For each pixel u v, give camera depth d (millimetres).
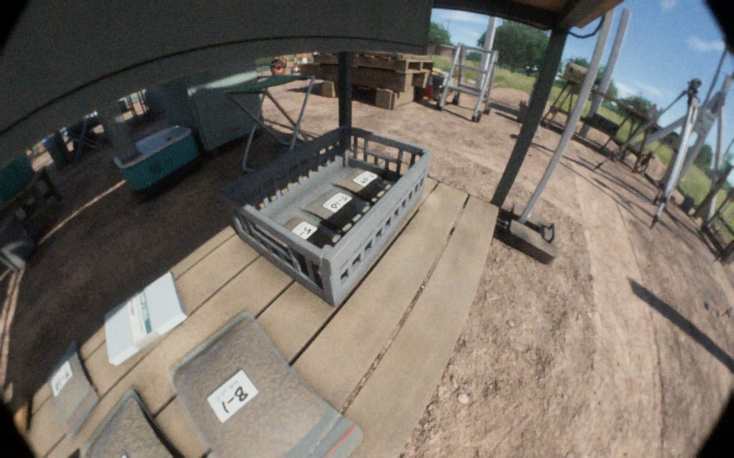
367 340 360
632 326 504
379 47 175
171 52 62
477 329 573
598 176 1520
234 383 245
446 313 400
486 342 543
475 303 637
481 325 582
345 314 394
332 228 543
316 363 325
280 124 1695
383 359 336
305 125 1676
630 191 1417
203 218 852
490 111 2620
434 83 2712
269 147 1366
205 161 1234
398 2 162
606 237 887
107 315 287
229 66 1041
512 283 689
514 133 1996
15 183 431
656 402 273
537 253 751
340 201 571
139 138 1691
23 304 328
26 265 459
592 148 2269
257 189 1017
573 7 173
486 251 520
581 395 384
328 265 308
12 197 424
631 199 1289
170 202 923
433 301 420
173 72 67
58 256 568
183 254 459
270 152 1311
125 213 843
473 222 598
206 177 1094
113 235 726
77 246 639
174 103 1147
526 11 327
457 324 383
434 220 595
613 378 390
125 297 347
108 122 618
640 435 227
